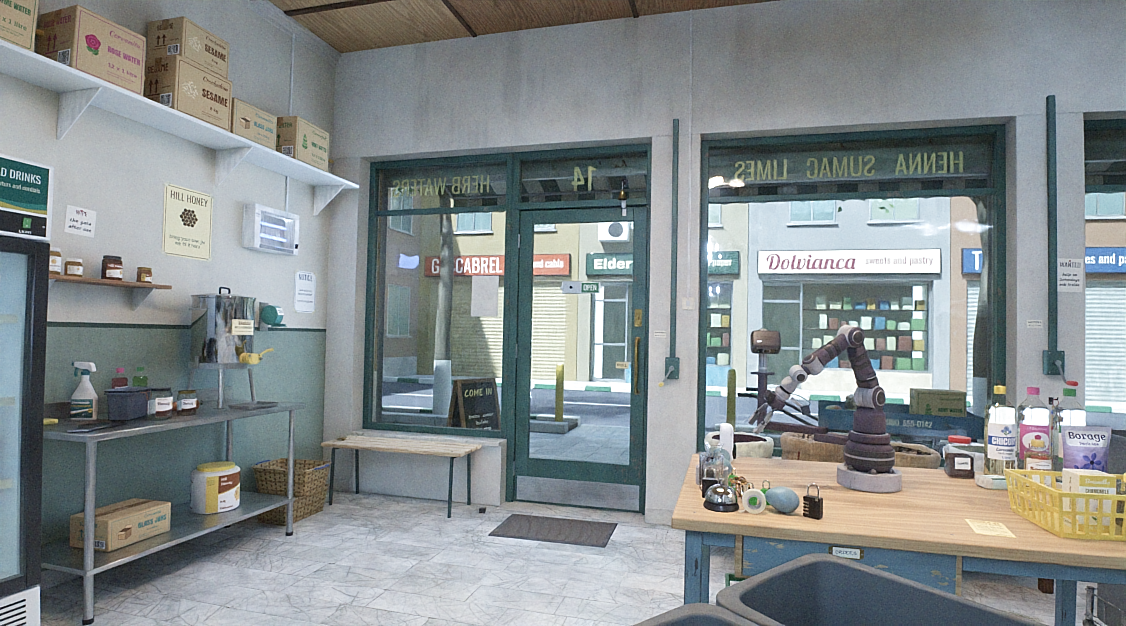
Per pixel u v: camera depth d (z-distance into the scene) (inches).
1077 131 123.61
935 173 142.34
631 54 149.48
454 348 648.31
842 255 541.32
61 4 100.20
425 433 167.04
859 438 61.81
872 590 31.66
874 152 146.85
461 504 157.80
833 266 543.13
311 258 164.28
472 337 642.64
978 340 243.96
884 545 46.45
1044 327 124.46
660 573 113.69
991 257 140.34
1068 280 123.39
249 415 116.95
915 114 132.04
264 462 148.52
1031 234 125.50
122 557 93.97
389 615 94.35
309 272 163.41
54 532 101.28
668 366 143.23
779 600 31.40
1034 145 125.71
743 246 567.66
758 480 64.62
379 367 182.84
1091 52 123.14
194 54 115.76
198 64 116.73
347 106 170.99
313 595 100.86
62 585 101.40
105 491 109.99
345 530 134.71
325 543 126.05
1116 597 82.20
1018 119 126.62
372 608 96.63
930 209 525.75
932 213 525.25
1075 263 123.12
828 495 58.66
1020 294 125.80
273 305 146.05
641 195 223.74
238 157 131.07
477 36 160.77
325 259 170.02
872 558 47.23
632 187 223.21
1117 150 133.16
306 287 162.35
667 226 146.08
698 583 51.27
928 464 114.16
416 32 159.52
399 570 112.61
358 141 169.70
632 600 101.67
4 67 89.71
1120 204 486.88
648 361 146.63
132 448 115.06
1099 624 84.75
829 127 137.80
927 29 131.75
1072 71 124.05
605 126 150.79
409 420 297.23
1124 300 488.55
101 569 90.06
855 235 541.72
